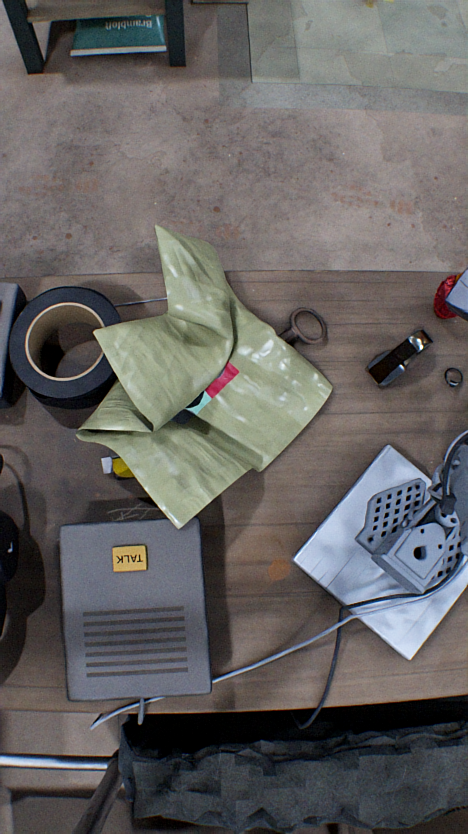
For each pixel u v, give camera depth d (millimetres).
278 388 622
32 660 572
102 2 1579
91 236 1629
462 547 375
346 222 1653
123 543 548
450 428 636
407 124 1746
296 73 1786
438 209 1672
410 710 703
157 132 1718
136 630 529
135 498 613
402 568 514
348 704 567
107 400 581
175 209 1653
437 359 655
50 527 604
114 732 1325
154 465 549
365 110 1755
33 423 630
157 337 599
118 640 527
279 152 1707
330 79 1783
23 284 669
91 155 1695
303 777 615
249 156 1701
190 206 1656
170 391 572
